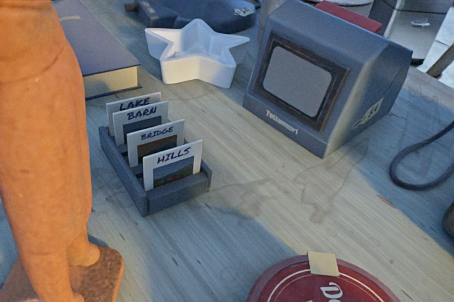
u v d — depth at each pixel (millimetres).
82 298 230
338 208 330
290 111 379
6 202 169
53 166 162
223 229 298
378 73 349
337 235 308
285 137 399
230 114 419
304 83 358
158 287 255
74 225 192
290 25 357
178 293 254
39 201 167
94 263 253
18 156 150
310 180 353
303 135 382
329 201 336
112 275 248
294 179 352
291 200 331
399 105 477
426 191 361
